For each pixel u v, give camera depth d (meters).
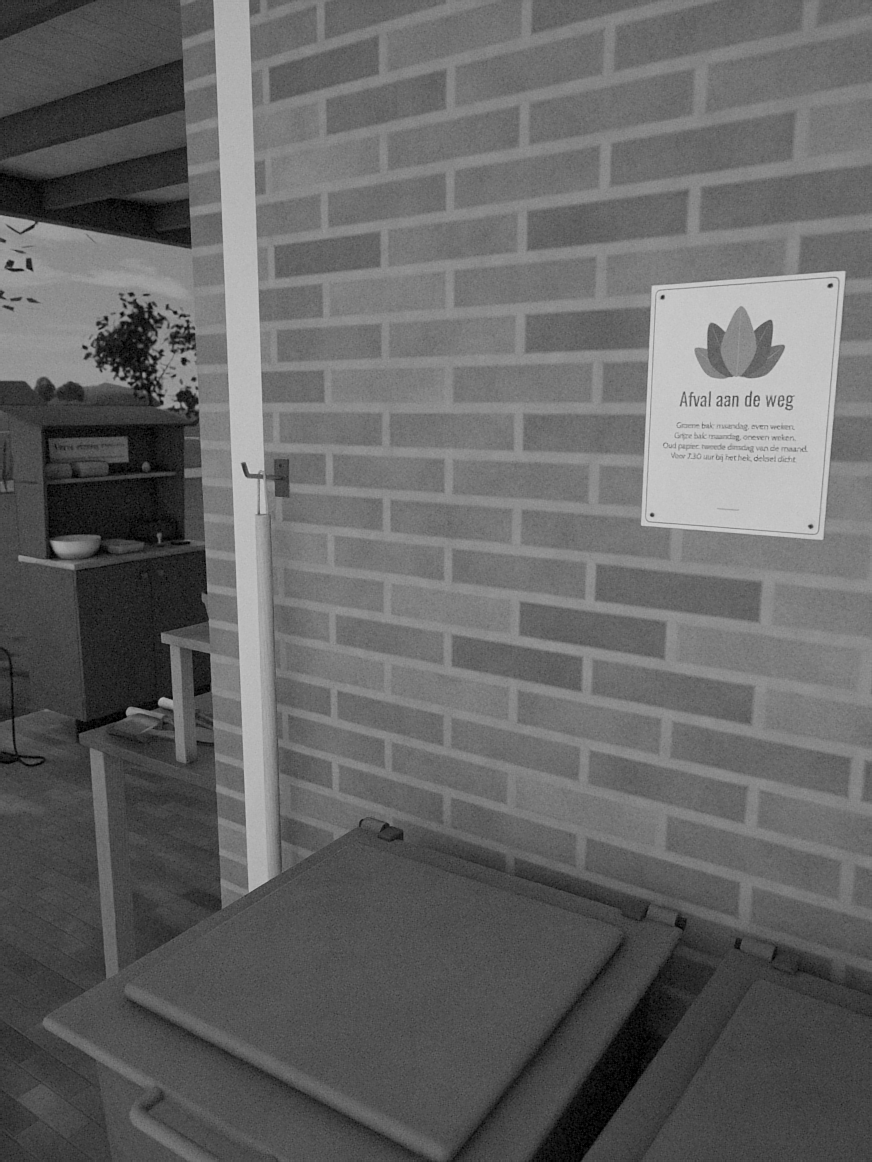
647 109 1.029
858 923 1.032
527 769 1.261
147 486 4.837
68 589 4.121
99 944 2.673
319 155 1.306
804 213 0.952
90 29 2.505
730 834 1.104
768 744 1.060
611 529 1.133
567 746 1.218
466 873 1.203
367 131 1.252
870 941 1.028
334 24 1.256
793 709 1.038
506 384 1.187
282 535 1.465
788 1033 0.868
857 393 0.949
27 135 3.197
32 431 4.094
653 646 1.125
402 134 1.220
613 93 1.048
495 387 1.197
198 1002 0.911
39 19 2.154
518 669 1.244
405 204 1.234
